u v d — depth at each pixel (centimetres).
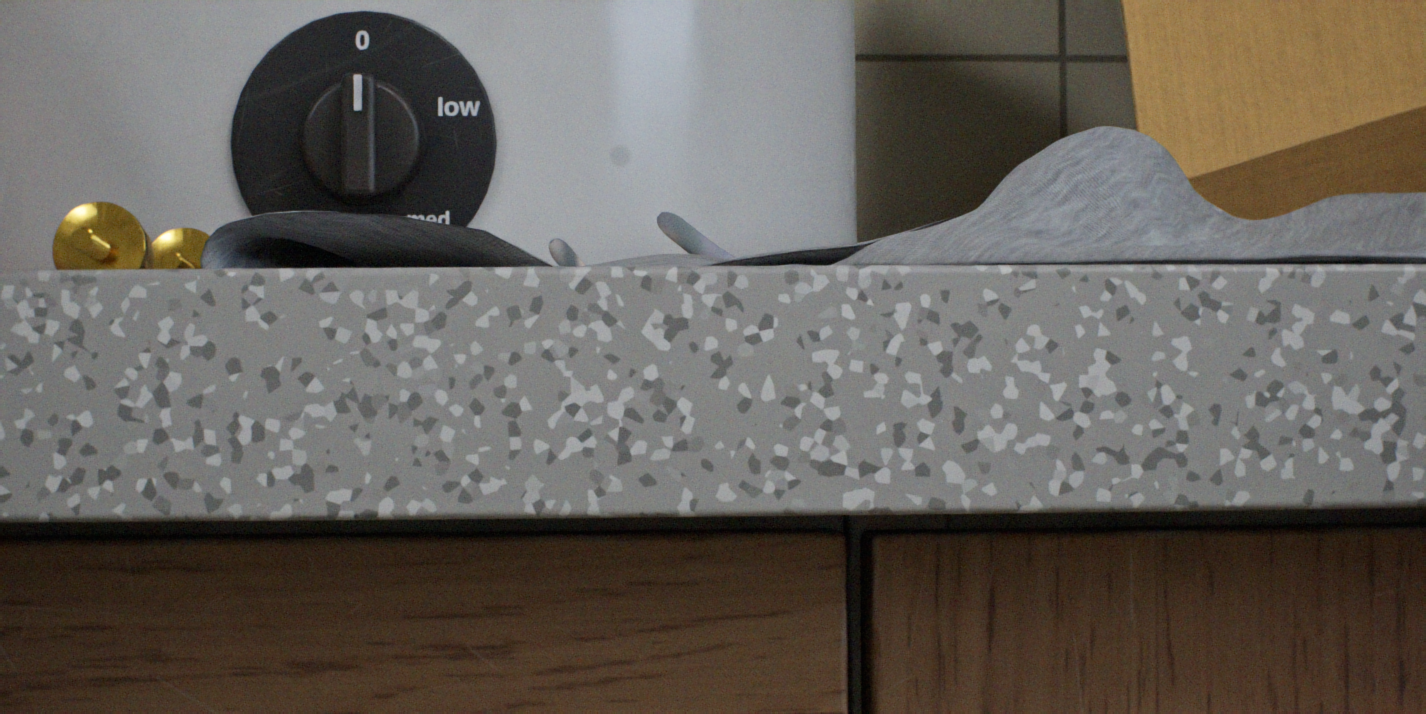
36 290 47.7
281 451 47.9
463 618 52.1
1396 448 49.3
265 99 81.6
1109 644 52.9
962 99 111.1
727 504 48.4
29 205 83.7
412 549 52.0
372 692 52.0
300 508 48.0
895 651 52.6
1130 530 53.1
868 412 48.6
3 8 84.4
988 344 48.8
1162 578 53.0
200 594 51.8
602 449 48.3
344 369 48.0
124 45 82.5
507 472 48.2
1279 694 53.1
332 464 48.0
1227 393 49.1
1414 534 53.3
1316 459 49.1
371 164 79.3
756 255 56.6
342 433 48.0
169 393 47.8
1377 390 49.2
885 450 48.6
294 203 81.6
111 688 51.6
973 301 48.8
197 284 47.9
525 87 82.5
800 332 48.6
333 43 81.7
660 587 52.3
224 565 51.8
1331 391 49.2
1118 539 52.9
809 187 87.8
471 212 81.9
